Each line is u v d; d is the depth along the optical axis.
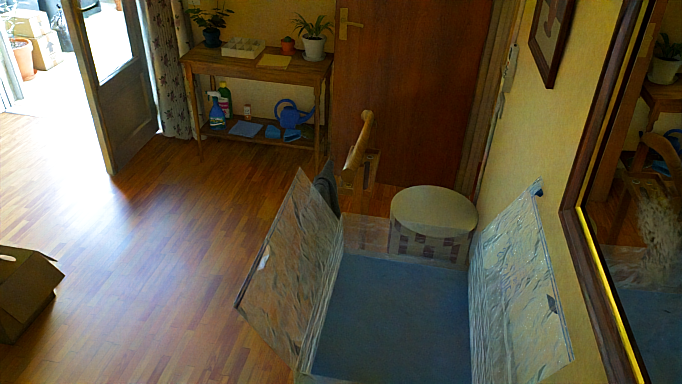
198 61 2.966
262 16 3.168
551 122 1.199
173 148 3.579
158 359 2.125
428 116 2.962
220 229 2.856
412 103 2.941
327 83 3.258
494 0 2.573
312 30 2.952
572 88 1.073
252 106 3.548
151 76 3.557
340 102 3.054
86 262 2.585
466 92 2.824
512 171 1.563
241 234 2.828
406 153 3.137
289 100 3.315
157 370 2.080
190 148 3.590
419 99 2.917
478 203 2.166
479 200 2.149
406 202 2.008
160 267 2.581
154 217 2.918
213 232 2.831
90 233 2.775
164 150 3.550
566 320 0.915
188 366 2.103
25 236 2.729
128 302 2.377
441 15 2.627
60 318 2.279
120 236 2.766
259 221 2.933
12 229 2.772
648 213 0.633
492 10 2.602
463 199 2.044
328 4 3.053
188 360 2.127
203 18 3.245
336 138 3.202
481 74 2.795
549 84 1.223
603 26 0.937
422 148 3.089
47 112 3.936
